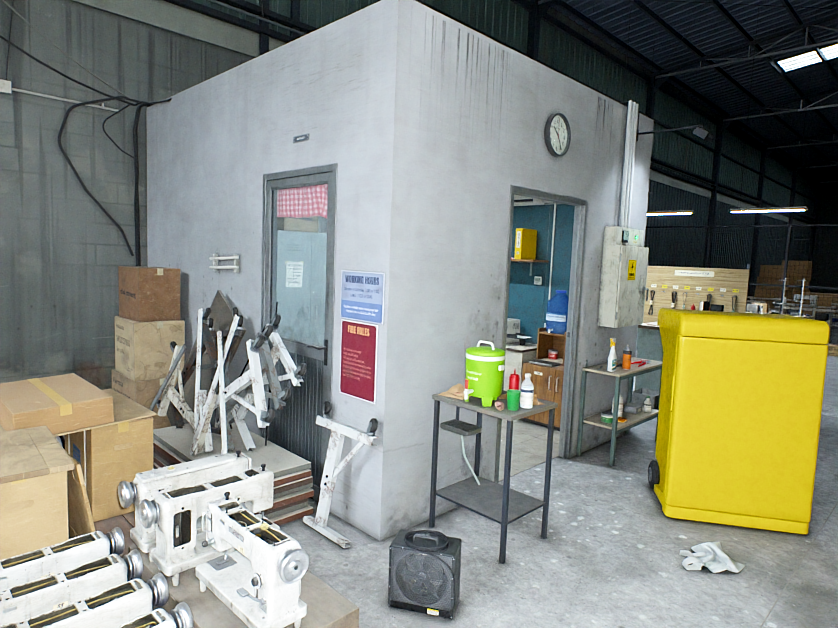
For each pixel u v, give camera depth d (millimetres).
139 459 2927
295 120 3531
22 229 4864
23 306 4923
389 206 2934
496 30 9101
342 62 3167
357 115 3091
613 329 4898
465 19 8558
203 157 4496
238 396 3269
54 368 5137
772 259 22677
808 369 3293
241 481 2248
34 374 5031
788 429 3338
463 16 8521
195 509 2097
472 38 3243
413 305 3112
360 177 3095
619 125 4613
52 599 1814
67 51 4971
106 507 2838
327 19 6828
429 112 3055
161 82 5553
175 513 2043
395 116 2885
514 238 6108
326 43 3267
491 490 3326
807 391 3302
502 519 2904
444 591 2515
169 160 4991
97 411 2751
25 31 4745
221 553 2161
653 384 6594
